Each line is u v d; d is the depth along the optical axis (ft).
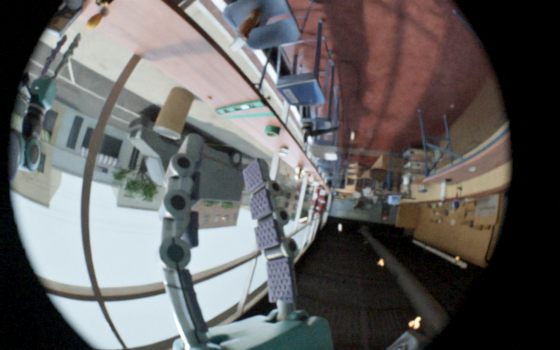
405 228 29.314
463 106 2.119
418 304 2.496
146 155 15.301
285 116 6.441
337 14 2.591
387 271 12.400
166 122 7.721
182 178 0.248
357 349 2.393
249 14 1.445
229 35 3.854
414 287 4.214
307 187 45.867
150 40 1.157
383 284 9.610
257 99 2.302
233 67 1.668
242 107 2.559
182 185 0.240
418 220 18.326
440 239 9.279
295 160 5.807
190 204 0.224
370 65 3.890
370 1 1.687
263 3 1.380
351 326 4.832
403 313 3.770
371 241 20.222
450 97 2.500
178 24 0.993
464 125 2.766
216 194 20.257
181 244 0.176
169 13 0.832
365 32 2.758
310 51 4.351
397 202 9.221
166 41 1.216
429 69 2.390
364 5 1.909
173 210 0.198
